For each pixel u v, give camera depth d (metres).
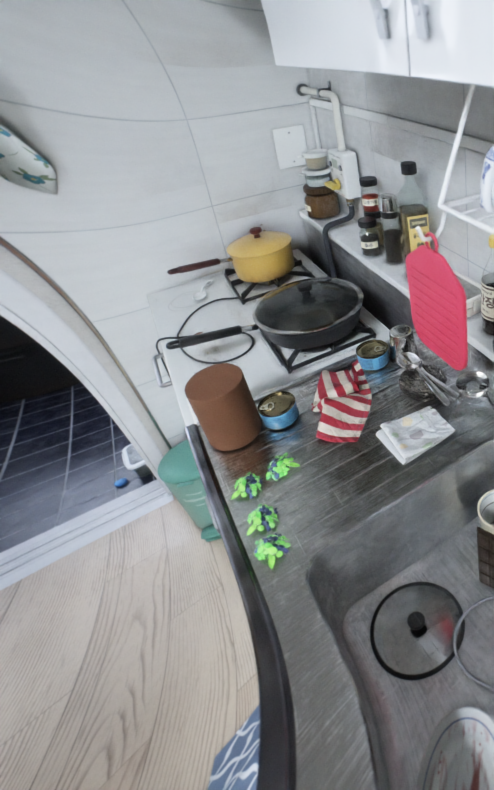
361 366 0.957
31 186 1.058
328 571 0.654
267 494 0.699
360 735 0.461
